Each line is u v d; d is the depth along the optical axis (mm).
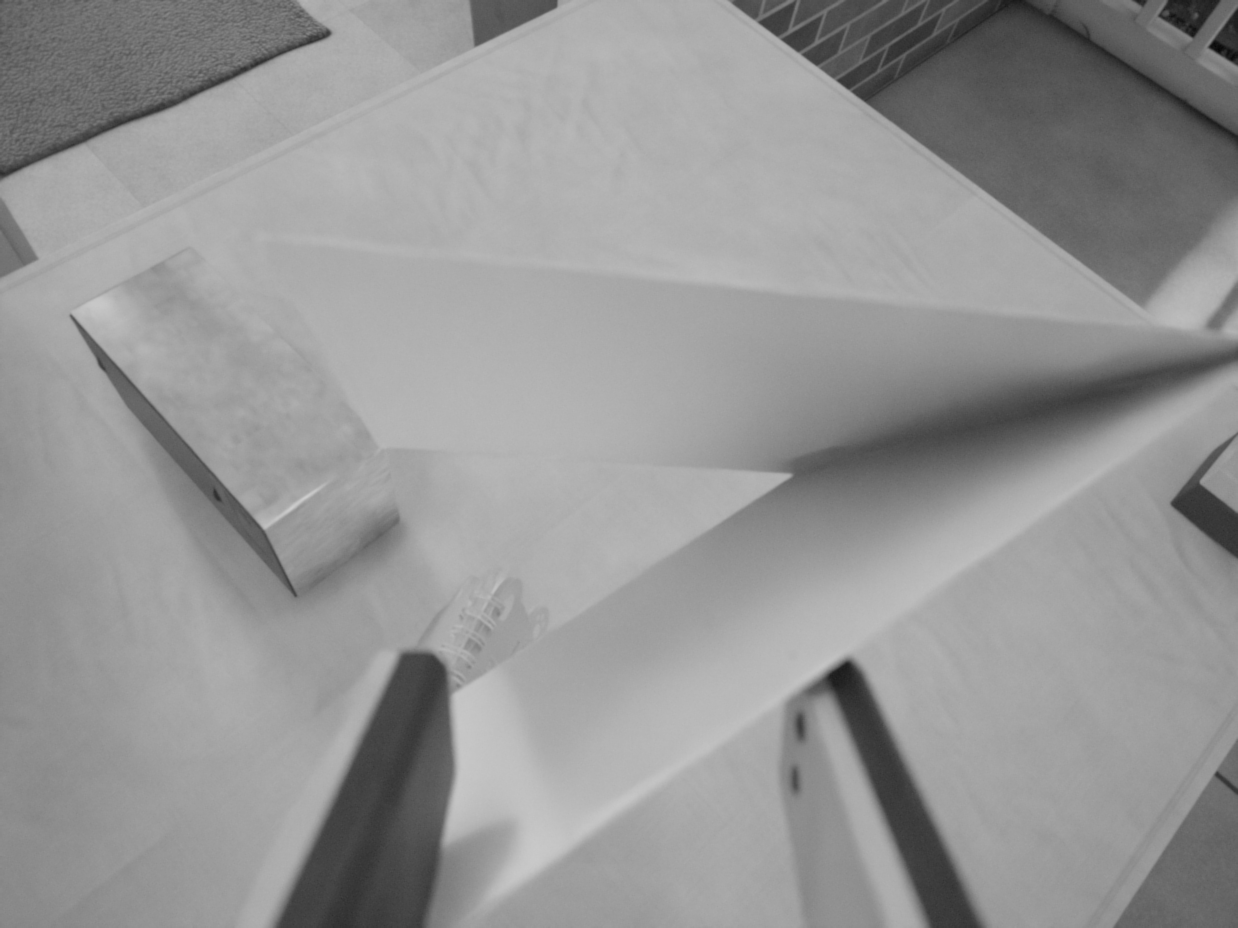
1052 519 639
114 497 568
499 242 700
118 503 566
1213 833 1350
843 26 1721
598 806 106
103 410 595
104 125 1739
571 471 613
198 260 542
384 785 92
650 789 101
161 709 512
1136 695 584
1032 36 2228
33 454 575
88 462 576
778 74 832
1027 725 566
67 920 459
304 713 520
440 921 100
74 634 526
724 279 709
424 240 693
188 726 509
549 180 737
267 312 645
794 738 115
